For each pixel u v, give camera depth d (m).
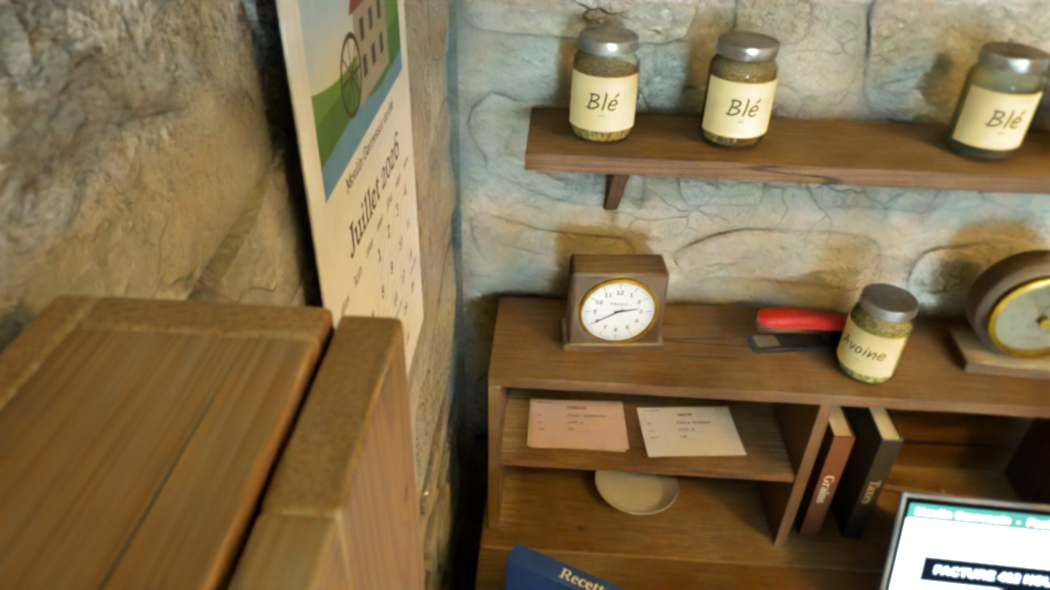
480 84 1.032
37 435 0.162
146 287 0.282
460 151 1.088
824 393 1.026
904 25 0.947
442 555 1.200
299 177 0.422
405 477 0.220
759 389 1.029
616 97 0.890
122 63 0.246
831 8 0.951
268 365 0.183
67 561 0.137
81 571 0.136
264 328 0.194
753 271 1.161
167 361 0.183
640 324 1.066
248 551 0.142
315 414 0.172
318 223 0.419
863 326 1.011
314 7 0.393
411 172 0.683
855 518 1.194
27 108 0.204
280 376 0.179
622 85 0.884
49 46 0.211
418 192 0.812
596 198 1.112
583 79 0.888
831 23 0.960
